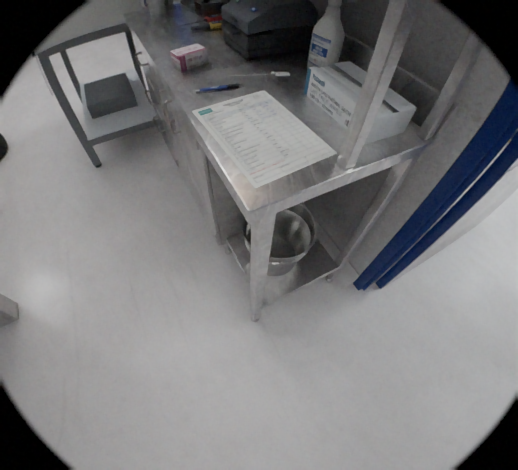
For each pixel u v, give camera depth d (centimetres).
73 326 117.4
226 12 74.8
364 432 100.7
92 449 90.9
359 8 68.7
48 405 97.6
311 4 70.1
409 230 89.0
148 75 121.3
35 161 176.4
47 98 224.9
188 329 120.7
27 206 153.9
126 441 94.4
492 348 119.9
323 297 132.2
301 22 73.8
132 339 116.6
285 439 98.8
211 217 110.2
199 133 56.8
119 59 267.9
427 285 138.1
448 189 69.7
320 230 145.7
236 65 75.2
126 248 141.6
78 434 93.3
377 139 58.0
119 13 109.6
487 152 56.3
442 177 70.4
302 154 54.3
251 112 61.7
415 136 60.7
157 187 166.0
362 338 122.0
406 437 99.4
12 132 196.7
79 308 122.3
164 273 135.0
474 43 39.3
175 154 140.7
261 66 75.5
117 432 95.9
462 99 56.2
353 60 71.9
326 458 95.3
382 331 124.1
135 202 158.8
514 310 131.3
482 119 53.9
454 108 52.9
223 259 140.9
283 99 65.6
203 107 62.2
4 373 101.0
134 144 187.8
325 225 139.2
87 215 152.1
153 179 169.6
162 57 77.5
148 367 110.7
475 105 54.0
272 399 106.8
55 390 101.5
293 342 119.9
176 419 100.6
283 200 48.3
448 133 63.4
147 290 129.6
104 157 179.6
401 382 111.7
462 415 103.2
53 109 213.6
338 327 124.4
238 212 112.5
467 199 75.5
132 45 188.5
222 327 122.0
